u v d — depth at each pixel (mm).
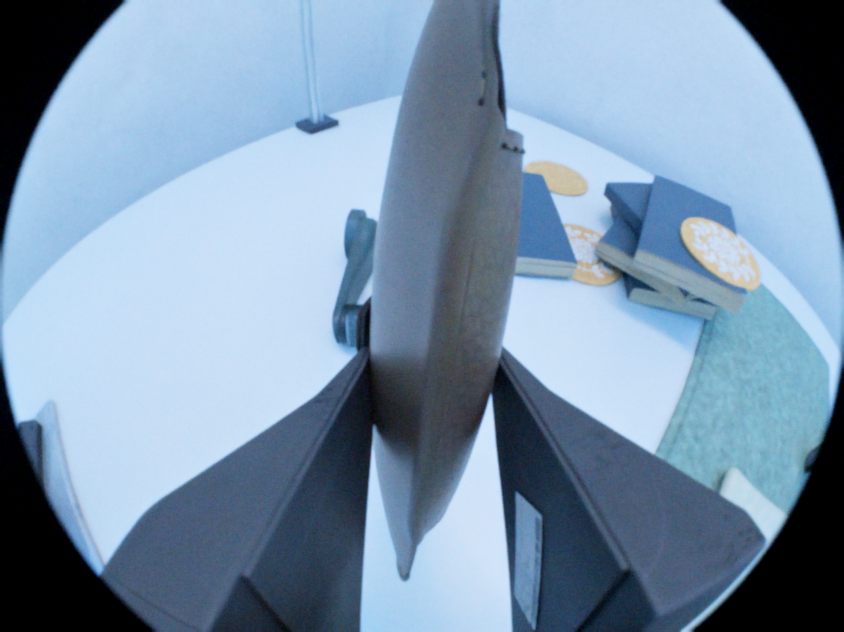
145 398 220
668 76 427
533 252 311
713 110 398
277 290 302
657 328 291
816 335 291
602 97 554
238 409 226
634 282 305
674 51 383
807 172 277
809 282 367
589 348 275
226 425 217
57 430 172
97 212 494
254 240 347
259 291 300
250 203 393
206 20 439
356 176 435
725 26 253
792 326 296
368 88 891
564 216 399
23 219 307
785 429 200
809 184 285
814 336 289
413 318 56
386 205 61
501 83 50
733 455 196
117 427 198
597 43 484
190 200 402
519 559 57
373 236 291
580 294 315
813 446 170
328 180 428
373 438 93
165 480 181
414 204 51
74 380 215
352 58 783
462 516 189
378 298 69
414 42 759
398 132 54
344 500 59
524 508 57
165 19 361
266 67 630
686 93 421
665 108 473
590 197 437
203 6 407
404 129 51
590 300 311
